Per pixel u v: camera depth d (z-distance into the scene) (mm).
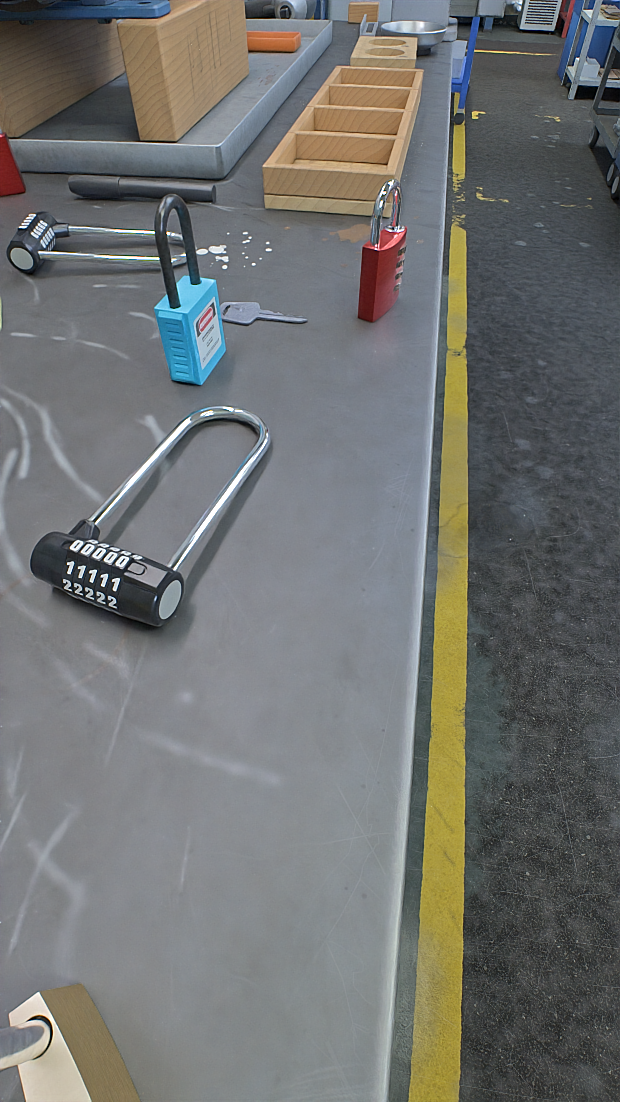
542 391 1682
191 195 468
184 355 296
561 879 884
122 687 200
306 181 442
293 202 457
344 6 2707
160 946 152
